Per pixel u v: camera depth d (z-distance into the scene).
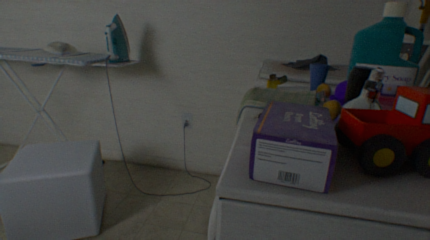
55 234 1.320
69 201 1.290
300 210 0.340
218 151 1.993
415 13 1.444
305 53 1.676
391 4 0.767
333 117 0.604
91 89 2.030
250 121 0.593
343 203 0.326
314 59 1.328
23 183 1.197
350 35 1.600
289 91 0.826
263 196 0.338
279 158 0.343
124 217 1.550
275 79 0.896
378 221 0.326
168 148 2.063
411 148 0.392
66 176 1.248
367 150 0.375
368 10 1.544
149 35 1.821
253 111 0.664
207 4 1.693
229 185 0.351
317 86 0.865
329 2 1.567
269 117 0.404
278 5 1.621
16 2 1.926
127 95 1.989
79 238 1.373
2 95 2.199
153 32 1.810
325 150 0.324
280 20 1.645
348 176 0.387
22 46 2.026
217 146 1.982
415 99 0.393
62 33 1.933
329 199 0.332
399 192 0.354
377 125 0.381
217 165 2.025
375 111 0.451
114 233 1.428
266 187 0.350
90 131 2.148
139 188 1.830
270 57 1.722
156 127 2.026
